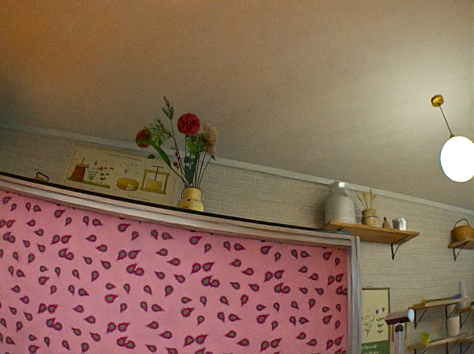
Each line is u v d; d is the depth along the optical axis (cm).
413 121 178.5
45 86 171.7
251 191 232.9
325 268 99.2
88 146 216.9
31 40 136.1
